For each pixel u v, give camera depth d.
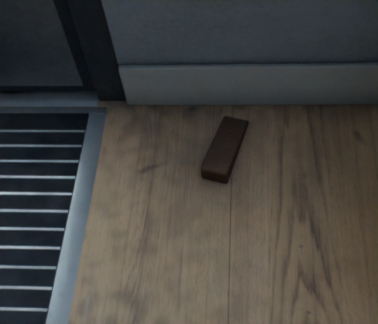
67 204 0.851
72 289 0.778
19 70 0.932
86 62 0.908
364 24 0.792
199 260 0.788
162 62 0.879
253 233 0.805
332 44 0.827
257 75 0.876
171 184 0.862
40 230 0.829
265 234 0.803
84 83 0.950
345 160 0.862
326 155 0.870
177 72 0.881
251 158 0.877
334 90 0.894
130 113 0.947
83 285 0.781
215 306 0.750
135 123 0.934
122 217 0.836
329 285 0.754
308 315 0.734
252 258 0.784
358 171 0.849
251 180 0.855
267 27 0.807
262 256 0.784
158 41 0.843
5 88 0.974
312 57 0.851
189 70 0.876
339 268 0.766
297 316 0.734
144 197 0.853
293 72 0.866
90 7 0.797
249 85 0.896
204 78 0.889
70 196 0.858
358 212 0.811
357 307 0.735
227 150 0.861
